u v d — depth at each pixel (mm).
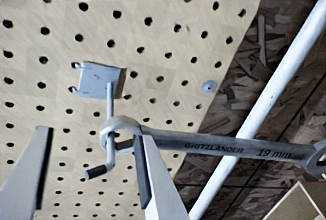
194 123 298
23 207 82
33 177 91
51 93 242
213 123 341
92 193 339
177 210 97
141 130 189
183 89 267
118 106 264
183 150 208
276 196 484
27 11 197
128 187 345
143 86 256
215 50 247
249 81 310
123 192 353
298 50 265
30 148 100
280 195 485
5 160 279
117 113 269
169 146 203
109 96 225
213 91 276
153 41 230
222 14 227
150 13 215
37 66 224
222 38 241
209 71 260
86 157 299
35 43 212
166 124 291
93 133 283
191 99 277
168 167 336
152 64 243
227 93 315
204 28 231
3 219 78
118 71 238
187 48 240
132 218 391
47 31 233
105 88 246
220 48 246
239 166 407
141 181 109
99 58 230
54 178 309
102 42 222
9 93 234
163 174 109
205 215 478
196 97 276
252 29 270
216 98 316
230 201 465
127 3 207
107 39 221
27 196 85
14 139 265
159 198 99
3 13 195
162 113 281
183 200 435
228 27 235
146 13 214
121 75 244
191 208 454
